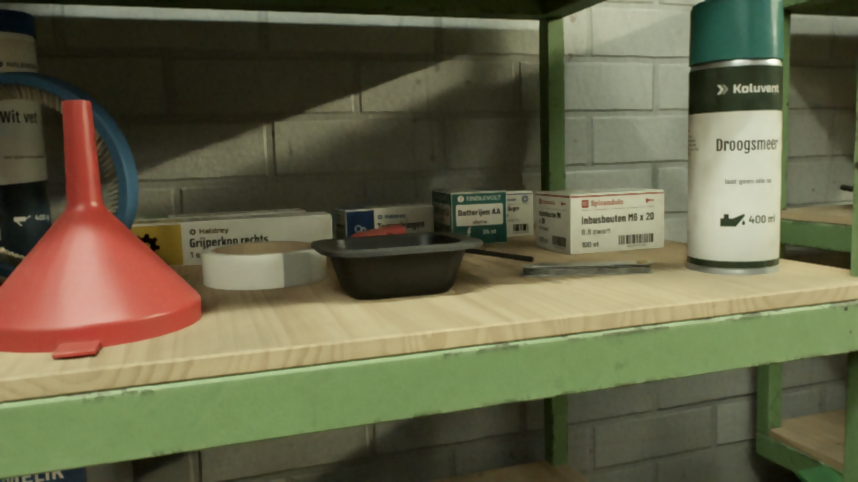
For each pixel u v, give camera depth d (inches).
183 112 32.69
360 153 35.48
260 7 31.21
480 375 15.43
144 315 14.99
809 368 46.17
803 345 18.26
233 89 33.29
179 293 16.15
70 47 30.98
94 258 15.23
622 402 41.81
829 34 44.14
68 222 15.63
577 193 25.70
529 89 38.06
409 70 35.88
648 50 40.15
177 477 34.13
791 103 43.70
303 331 15.31
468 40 36.72
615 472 42.11
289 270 20.72
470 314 16.46
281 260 20.58
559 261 24.06
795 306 18.17
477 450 39.09
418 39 35.88
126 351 14.09
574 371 16.17
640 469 42.67
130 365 13.23
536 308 16.88
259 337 14.90
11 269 22.47
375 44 35.21
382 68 35.43
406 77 35.86
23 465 12.73
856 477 20.01
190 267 25.26
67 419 12.89
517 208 31.82
